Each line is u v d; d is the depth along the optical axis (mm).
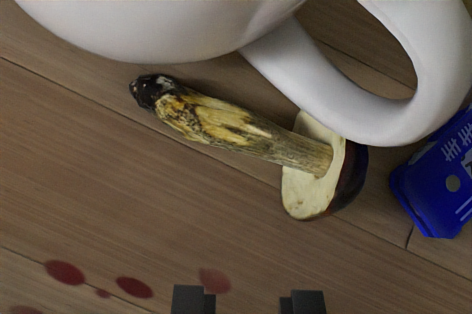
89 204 322
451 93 243
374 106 282
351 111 286
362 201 350
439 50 236
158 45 276
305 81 296
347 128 284
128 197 326
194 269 329
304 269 340
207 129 320
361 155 316
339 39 356
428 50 236
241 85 343
